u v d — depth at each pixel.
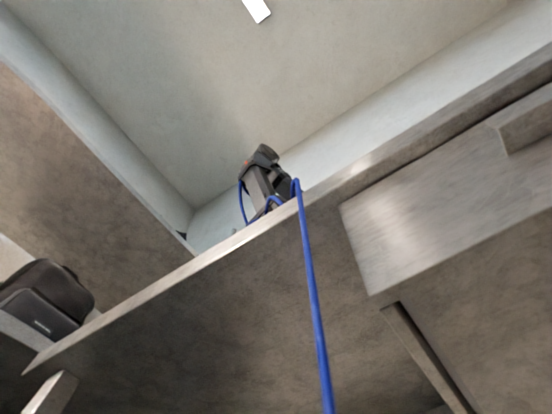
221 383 0.575
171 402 0.604
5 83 0.968
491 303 0.290
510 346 0.316
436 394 0.594
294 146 2.355
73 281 1.043
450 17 1.991
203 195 2.563
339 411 0.616
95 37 2.044
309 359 0.545
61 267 1.036
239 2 1.960
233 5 1.968
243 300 0.485
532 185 0.253
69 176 1.106
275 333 0.516
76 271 1.296
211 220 2.213
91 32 2.031
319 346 0.197
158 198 2.272
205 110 2.262
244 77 2.163
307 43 2.067
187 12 1.984
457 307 0.292
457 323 0.301
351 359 0.545
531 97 0.287
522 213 0.240
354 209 0.378
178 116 2.281
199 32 2.037
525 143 0.288
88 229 1.204
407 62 2.115
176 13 1.986
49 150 1.063
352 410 0.615
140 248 1.243
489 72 1.472
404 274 0.265
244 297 0.482
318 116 2.280
